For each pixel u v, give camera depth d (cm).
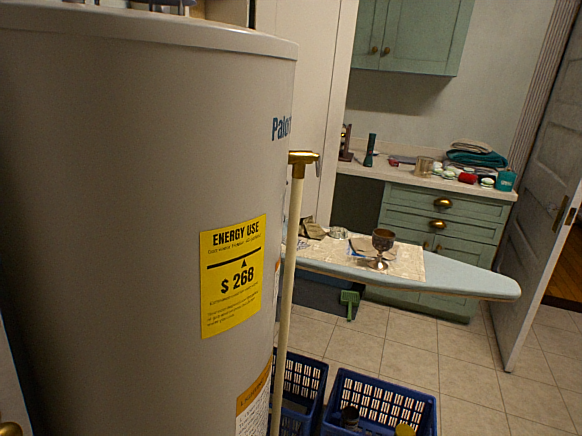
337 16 132.4
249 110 50.6
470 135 247.1
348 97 264.3
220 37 43.8
